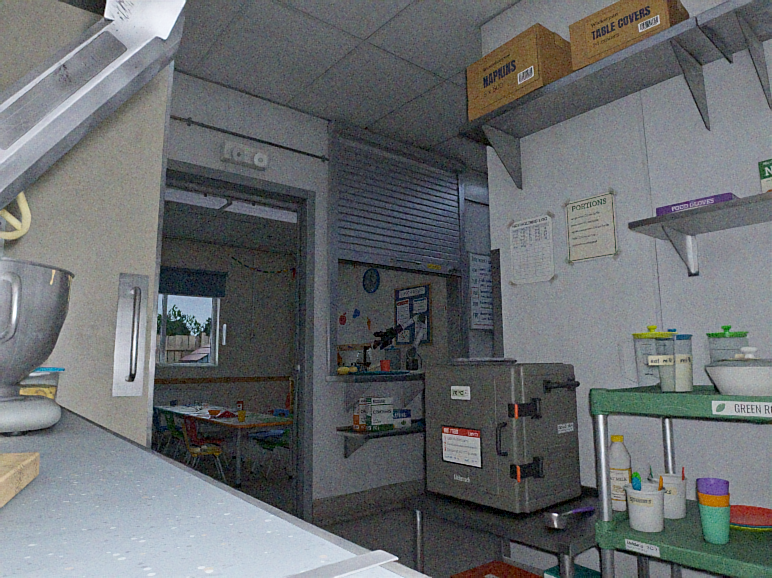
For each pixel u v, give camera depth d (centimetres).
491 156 242.0
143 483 33.9
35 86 30.8
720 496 119.0
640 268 182.7
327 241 341.7
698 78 166.9
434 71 296.0
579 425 195.6
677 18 159.4
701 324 165.3
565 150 211.0
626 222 188.2
